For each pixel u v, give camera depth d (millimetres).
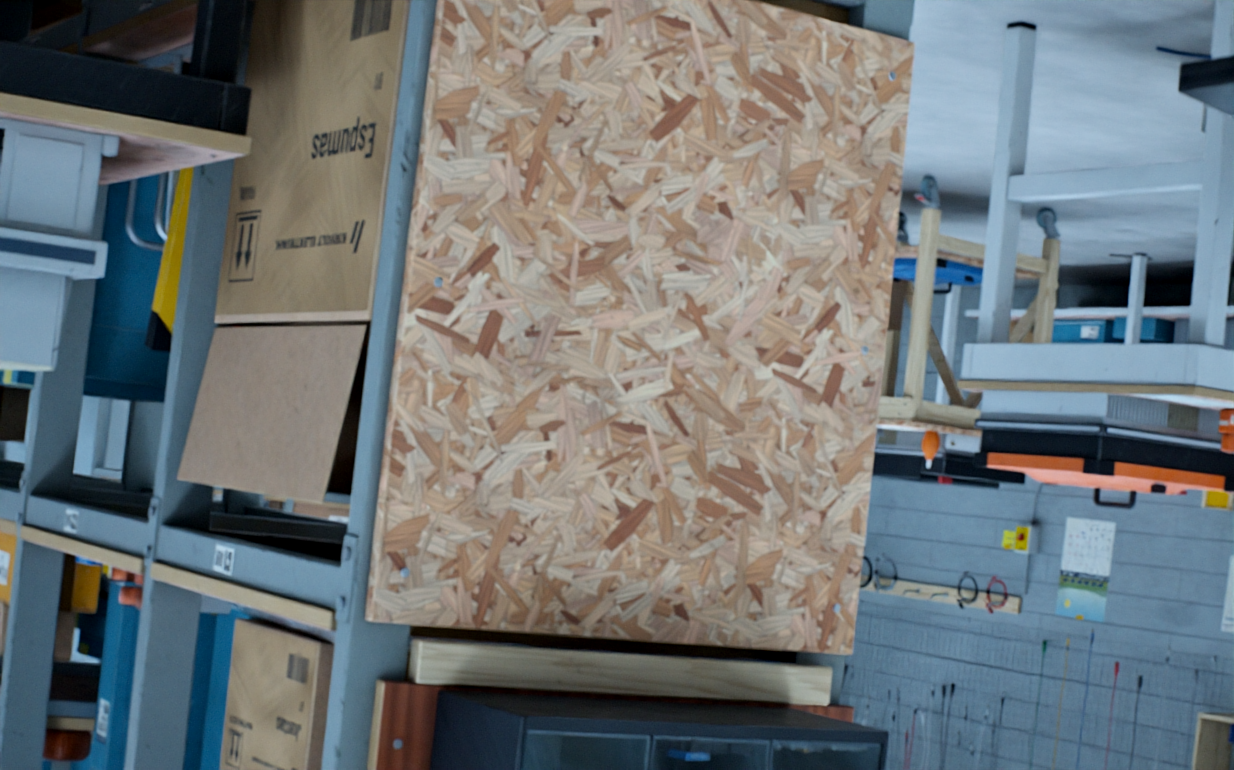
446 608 1932
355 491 1925
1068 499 9378
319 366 2064
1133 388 4197
